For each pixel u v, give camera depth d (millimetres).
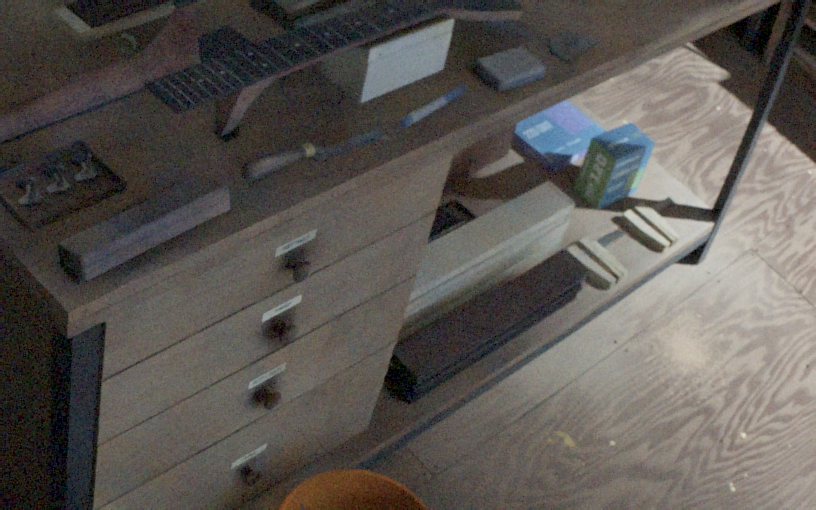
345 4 1563
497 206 2527
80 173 1380
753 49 3305
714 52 3262
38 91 1498
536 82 1556
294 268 1563
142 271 1302
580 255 2408
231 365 1666
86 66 1534
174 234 1313
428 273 2217
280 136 1454
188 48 1505
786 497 2215
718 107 3070
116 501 1739
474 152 2532
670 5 1733
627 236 2486
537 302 2236
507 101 1523
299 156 1396
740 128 3015
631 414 2349
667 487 2232
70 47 1561
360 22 1451
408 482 2237
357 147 1446
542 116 2702
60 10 1590
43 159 1401
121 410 1577
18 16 1606
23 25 1592
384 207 1622
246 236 1359
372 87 1492
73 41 1570
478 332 2182
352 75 1490
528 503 2208
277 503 2035
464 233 2290
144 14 1594
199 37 1573
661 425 2332
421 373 2116
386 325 1874
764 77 3205
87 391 1432
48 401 1676
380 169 1431
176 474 1791
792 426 2335
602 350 2459
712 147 2945
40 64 1535
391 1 1488
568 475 2250
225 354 1636
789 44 2126
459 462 2267
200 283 1483
